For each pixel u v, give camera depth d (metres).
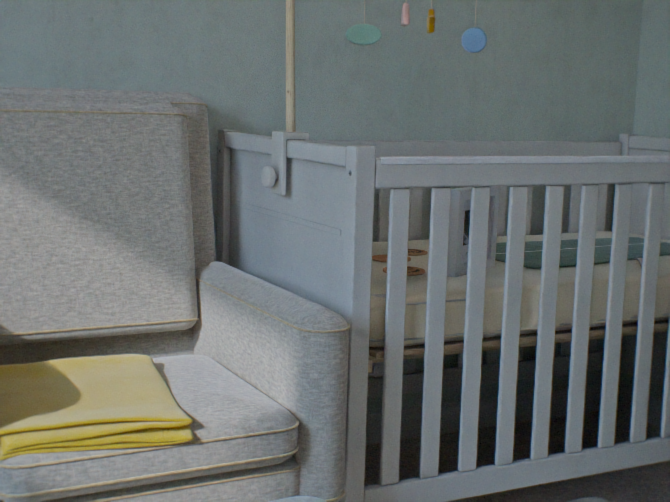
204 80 2.662
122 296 2.317
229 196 2.661
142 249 2.343
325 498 1.992
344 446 2.013
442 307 2.163
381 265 2.467
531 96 3.156
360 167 2.017
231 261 2.671
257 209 2.500
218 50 2.668
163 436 1.796
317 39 2.794
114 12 2.530
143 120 2.358
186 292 2.388
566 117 3.231
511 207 2.210
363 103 2.889
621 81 3.313
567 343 3.308
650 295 2.436
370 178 2.031
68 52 2.493
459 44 3.007
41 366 2.042
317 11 2.782
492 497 2.677
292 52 2.288
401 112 2.950
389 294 2.098
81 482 1.742
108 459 1.758
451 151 2.987
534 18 3.118
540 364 2.311
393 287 2.099
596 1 3.218
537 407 2.325
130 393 1.919
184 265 2.388
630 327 2.453
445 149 2.977
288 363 2.000
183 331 2.478
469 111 3.058
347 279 2.064
